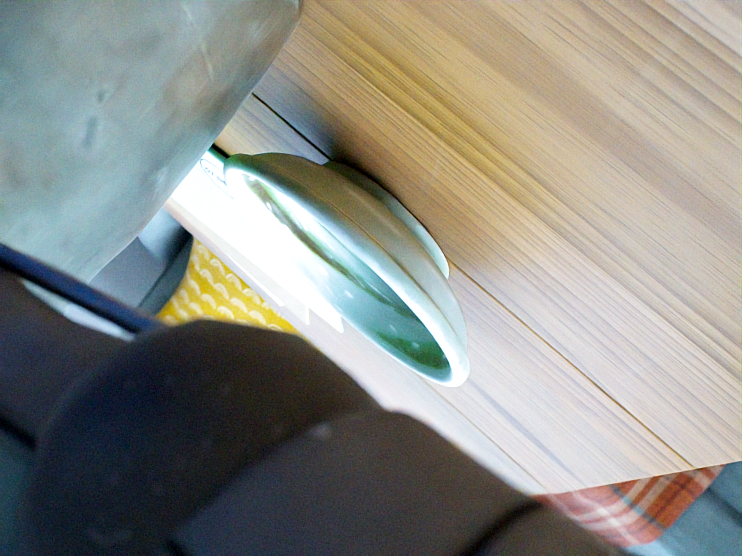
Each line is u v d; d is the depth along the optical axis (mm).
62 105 180
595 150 175
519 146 197
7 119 177
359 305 342
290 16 211
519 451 426
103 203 200
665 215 175
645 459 298
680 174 161
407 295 258
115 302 77
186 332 62
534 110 181
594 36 149
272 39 211
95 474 58
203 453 54
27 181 184
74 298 79
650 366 236
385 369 518
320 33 228
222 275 2298
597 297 227
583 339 256
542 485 449
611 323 233
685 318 201
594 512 2040
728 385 211
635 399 262
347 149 280
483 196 231
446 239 276
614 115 162
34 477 61
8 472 64
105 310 77
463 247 271
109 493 57
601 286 221
